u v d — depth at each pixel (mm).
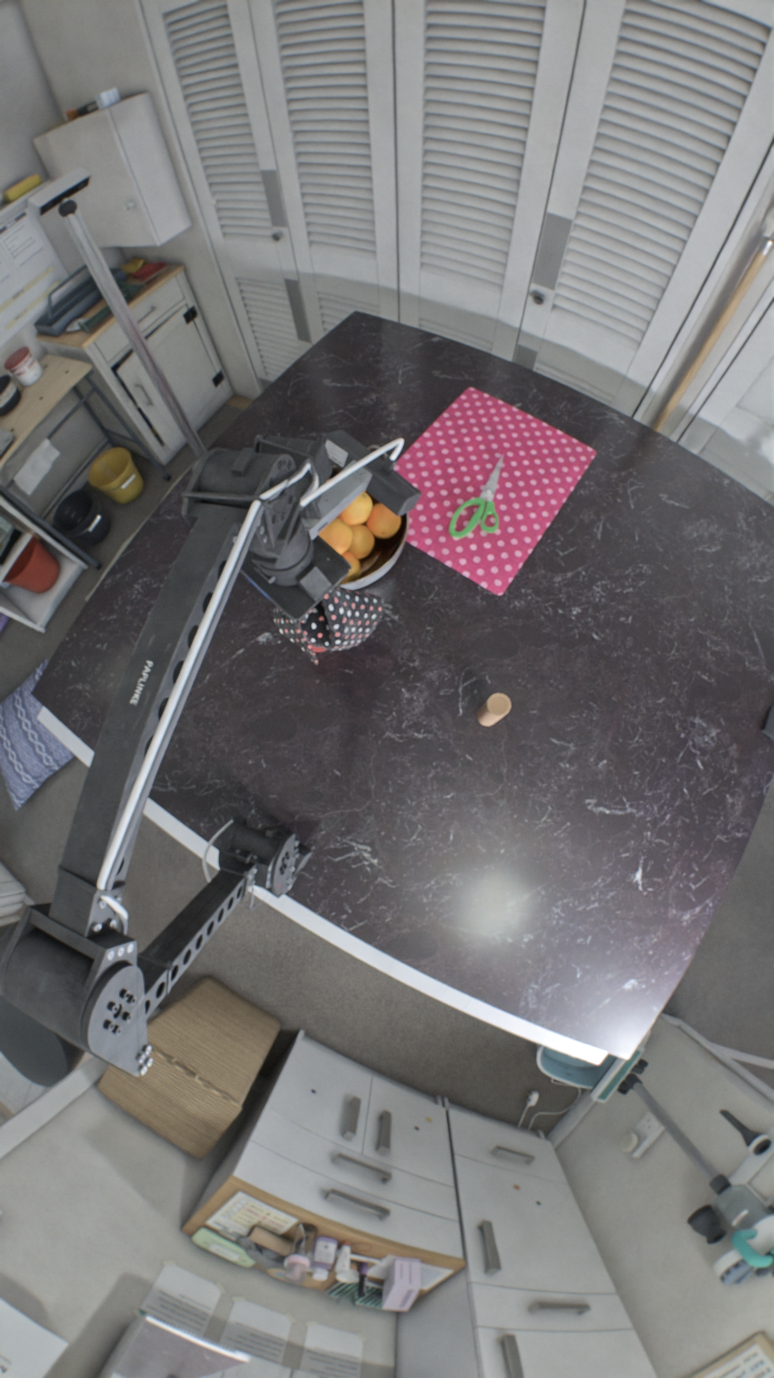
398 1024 1442
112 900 236
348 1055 1408
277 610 688
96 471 1807
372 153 701
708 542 894
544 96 429
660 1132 898
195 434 831
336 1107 1050
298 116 620
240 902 1549
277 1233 553
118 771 255
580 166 566
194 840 759
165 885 1557
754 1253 253
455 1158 980
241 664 831
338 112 597
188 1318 268
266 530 339
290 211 956
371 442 946
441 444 942
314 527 460
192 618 293
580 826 763
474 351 1022
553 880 742
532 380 998
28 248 925
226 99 571
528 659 832
